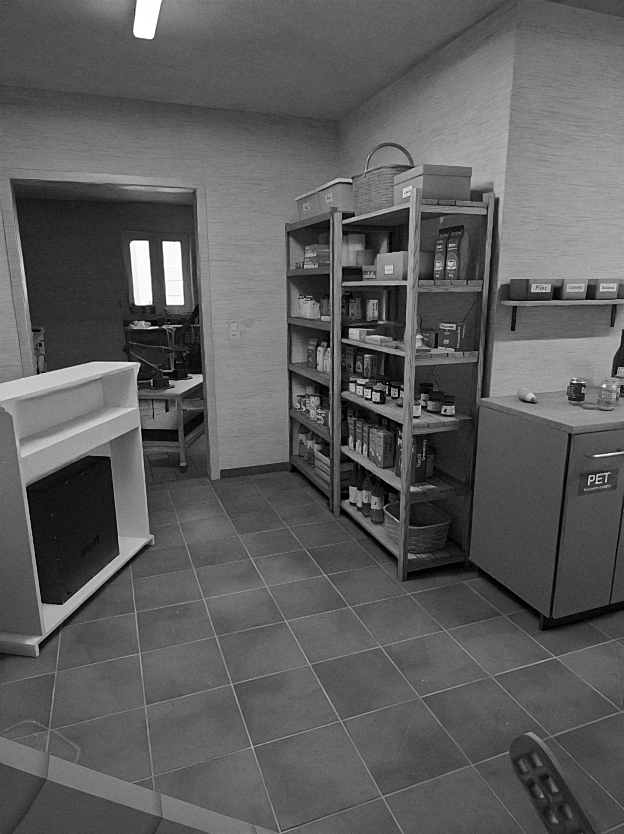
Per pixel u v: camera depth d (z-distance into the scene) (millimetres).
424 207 2330
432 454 2799
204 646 2236
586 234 2607
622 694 1963
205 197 3701
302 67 2958
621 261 2717
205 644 2249
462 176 2415
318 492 3894
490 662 2133
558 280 2461
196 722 1847
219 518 3467
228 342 3983
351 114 3716
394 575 2775
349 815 1520
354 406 3747
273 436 4265
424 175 2365
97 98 3375
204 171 3677
